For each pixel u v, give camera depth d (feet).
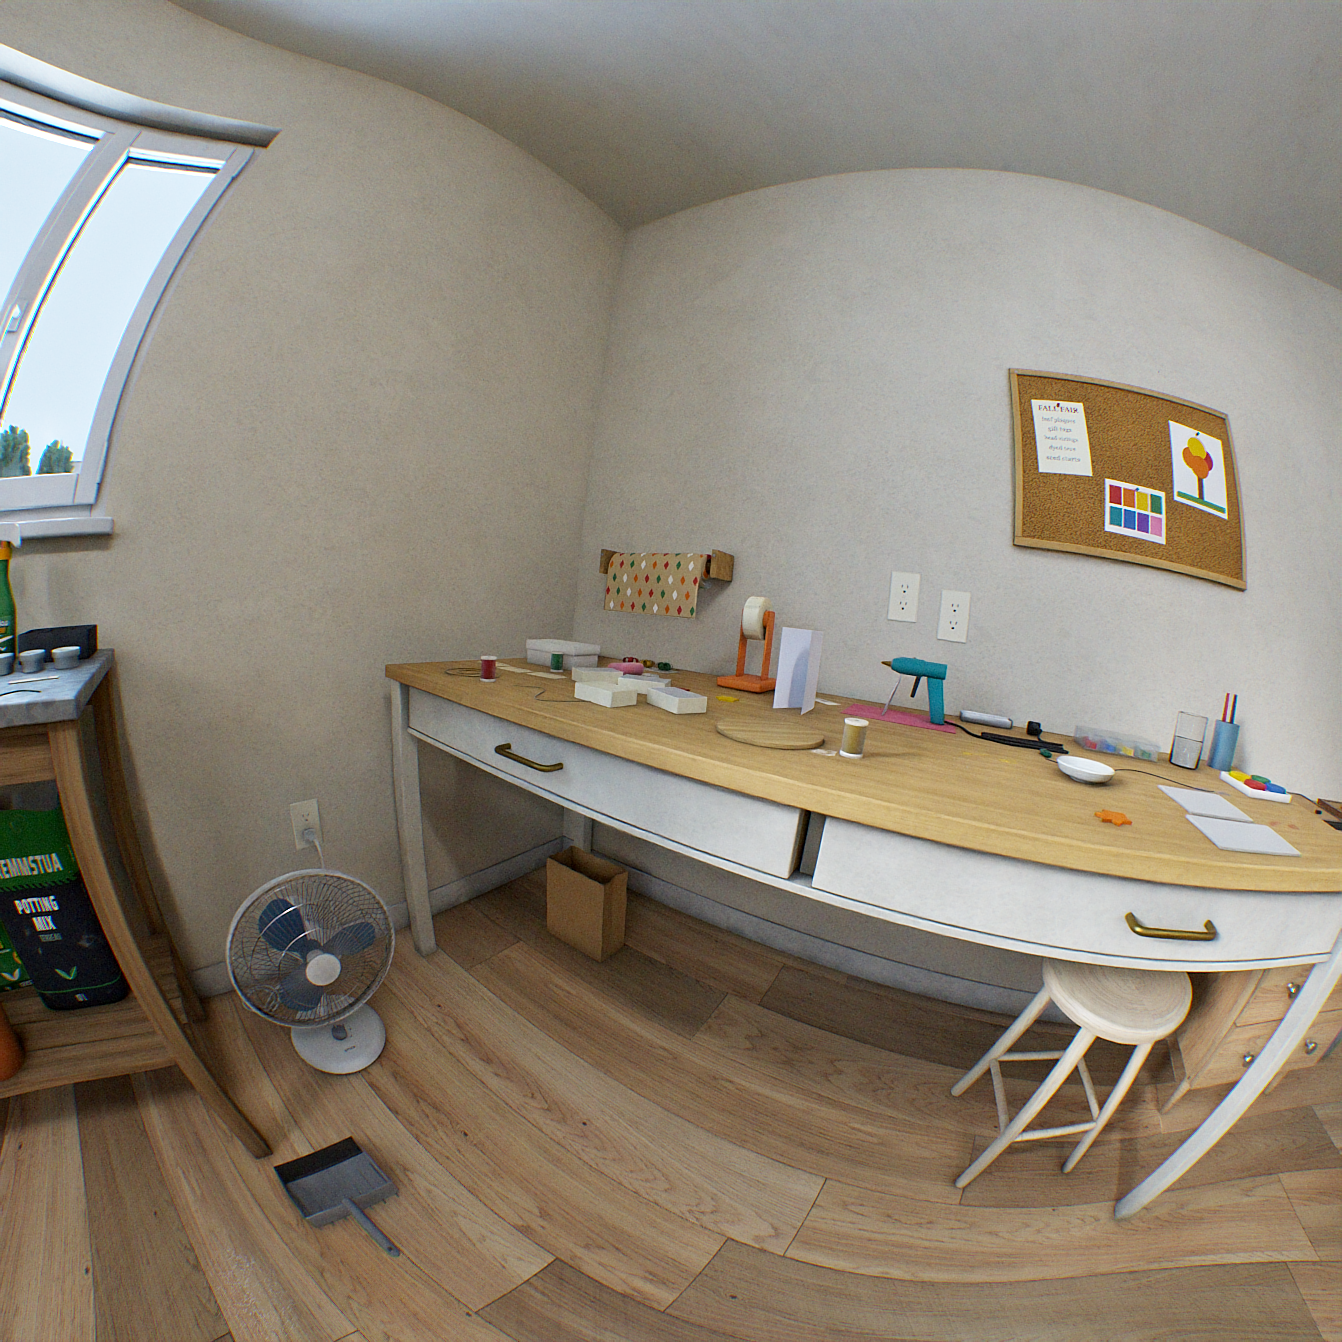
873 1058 2.626
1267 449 1.337
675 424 4.253
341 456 2.680
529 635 4.563
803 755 1.827
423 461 3.253
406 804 3.097
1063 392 2.420
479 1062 2.380
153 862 1.745
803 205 3.266
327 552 2.760
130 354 1.105
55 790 0.896
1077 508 2.514
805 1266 1.043
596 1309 0.756
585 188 3.582
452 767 3.978
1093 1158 1.060
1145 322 1.837
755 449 3.853
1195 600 2.068
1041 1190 1.040
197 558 1.966
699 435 4.128
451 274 2.907
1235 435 1.562
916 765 1.781
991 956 2.983
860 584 3.488
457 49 1.074
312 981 1.830
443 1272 0.773
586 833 4.975
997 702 2.989
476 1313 0.550
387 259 2.397
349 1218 0.879
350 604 2.985
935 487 3.108
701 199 3.749
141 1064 0.629
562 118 2.417
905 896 1.410
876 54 1.129
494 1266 0.925
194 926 1.957
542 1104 2.152
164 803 1.869
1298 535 1.268
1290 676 1.481
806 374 3.537
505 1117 1.993
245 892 2.367
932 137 2.022
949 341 2.865
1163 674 2.268
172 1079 1.000
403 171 2.059
